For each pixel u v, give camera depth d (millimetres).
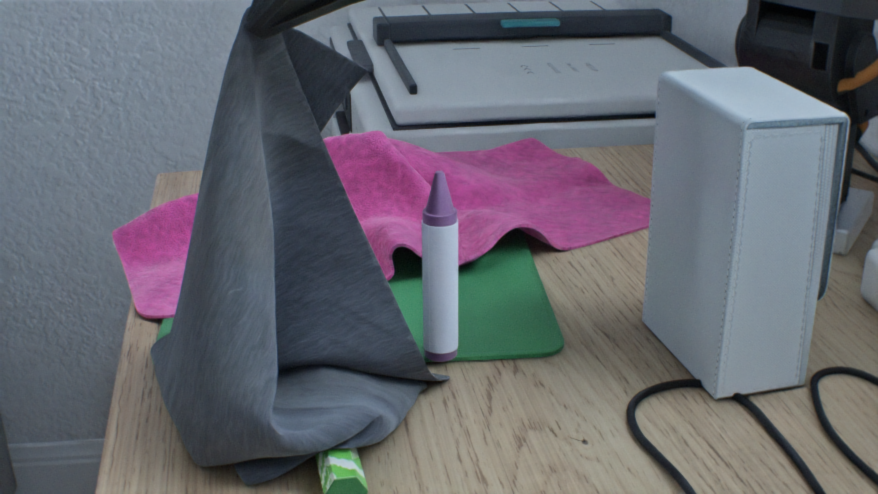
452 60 1058
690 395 513
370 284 496
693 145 501
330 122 1452
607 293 617
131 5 1349
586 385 524
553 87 964
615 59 1063
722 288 488
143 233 652
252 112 450
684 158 512
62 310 1493
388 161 676
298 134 481
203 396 437
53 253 1459
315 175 487
